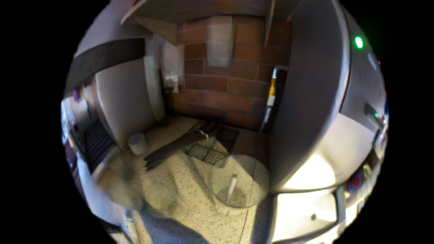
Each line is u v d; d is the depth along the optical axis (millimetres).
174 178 252
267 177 274
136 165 251
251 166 312
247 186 251
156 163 279
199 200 208
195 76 440
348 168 100
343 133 81
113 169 192
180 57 406
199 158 328
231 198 220
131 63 249
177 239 96
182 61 414
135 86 307
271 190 212
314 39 96
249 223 155
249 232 132
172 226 126
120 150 264
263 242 98
